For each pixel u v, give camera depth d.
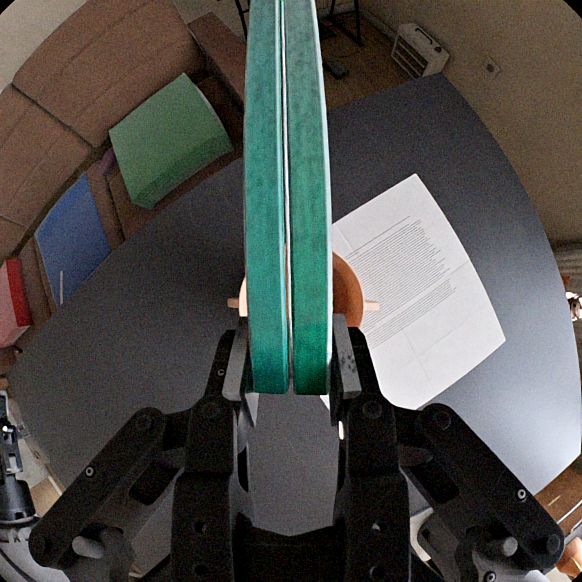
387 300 0.434
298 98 0.064
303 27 0.058
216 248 0.466
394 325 0.435
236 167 0.455
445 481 0.055
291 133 0.066
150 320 0.489
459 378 0.423
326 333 0.075
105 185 0.865
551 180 0.704
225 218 0.461
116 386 0.510
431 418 0.056
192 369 0.482
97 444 0.535
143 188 0.709
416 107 0.407
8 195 0.680
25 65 0.328
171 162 0.695
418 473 0.059
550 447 0.390
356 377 0.071
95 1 0.297
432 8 0.619
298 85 0.063
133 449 0.051
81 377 0.526
